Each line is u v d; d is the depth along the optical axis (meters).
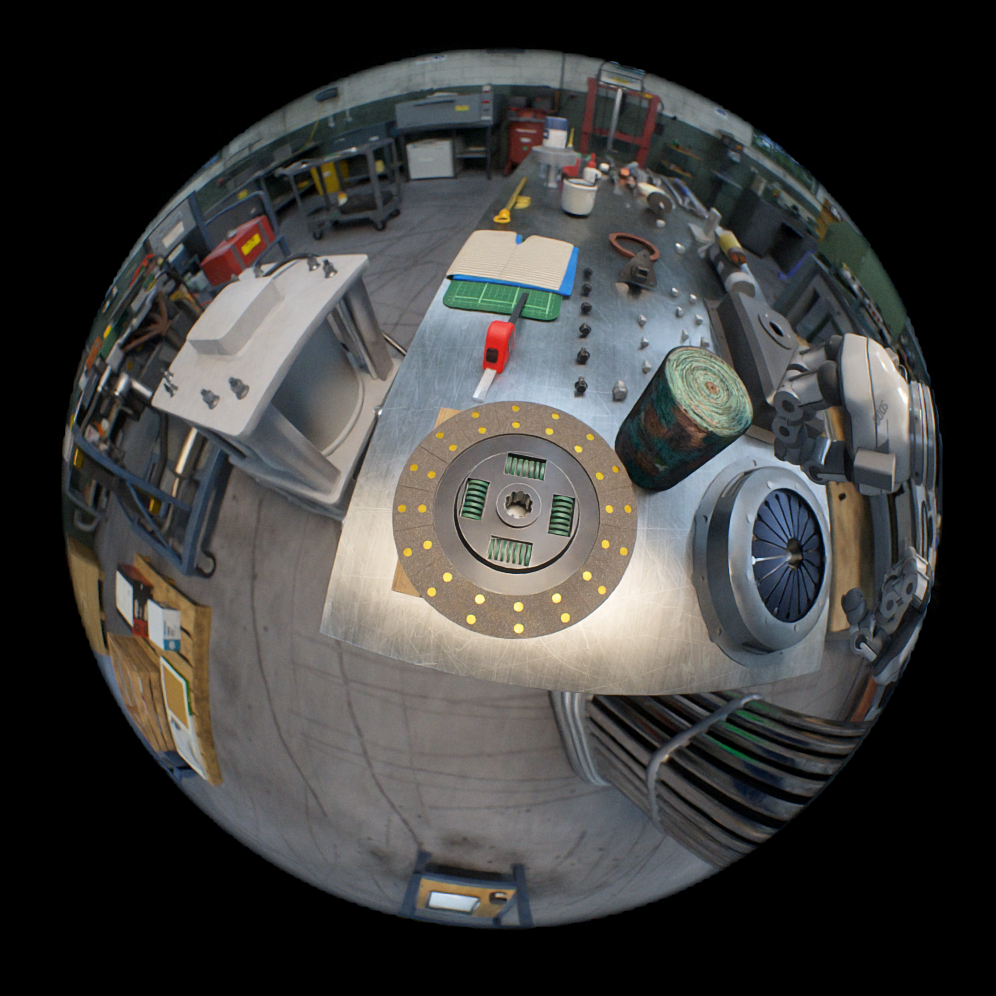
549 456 0.335
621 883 0.552
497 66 0.851
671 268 0.508
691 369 0.240
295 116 0.973
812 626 0.258
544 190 0.619
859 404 0.084
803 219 1.422
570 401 0.386
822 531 0.295
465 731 0.953
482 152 2.063
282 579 1.102
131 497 0.622
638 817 0.783
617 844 0.721
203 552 1.015
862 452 0.093
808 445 0.165
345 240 1.872
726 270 0.462
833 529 0.962
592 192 0.494
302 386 0.545
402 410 0.377
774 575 0.281
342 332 0.689
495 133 1.986
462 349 0.409
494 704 0.993
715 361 0.246
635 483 0.354
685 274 0.506
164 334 0.652
